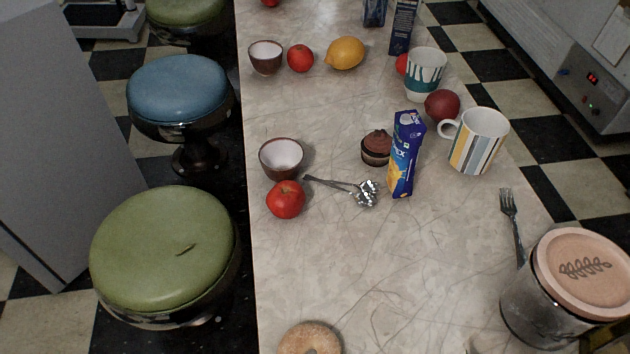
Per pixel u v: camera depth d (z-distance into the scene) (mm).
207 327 1282
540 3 2027
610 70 1671
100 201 1318
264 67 869
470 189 707
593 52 1744
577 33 1818
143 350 1244
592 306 419
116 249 991
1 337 1261
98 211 1330
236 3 1131
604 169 1773
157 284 934
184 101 1366
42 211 1155
